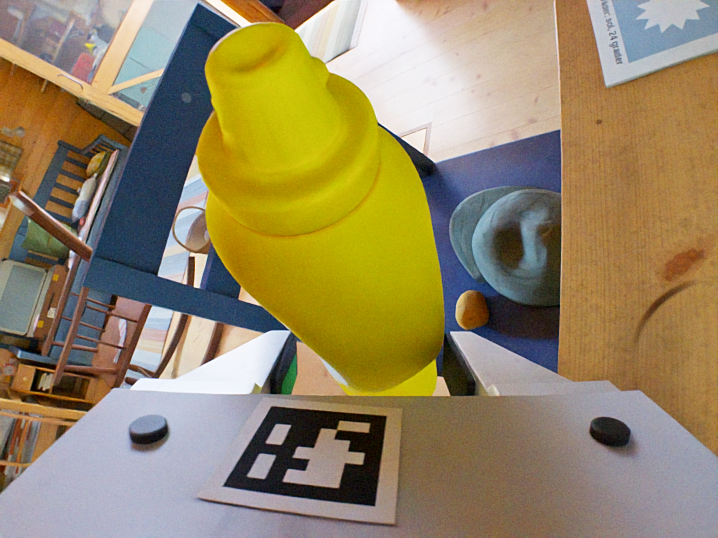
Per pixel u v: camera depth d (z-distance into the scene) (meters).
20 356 2.880
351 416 0.068
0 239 3.240
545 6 1.325
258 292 0.100
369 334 0.100
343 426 0.065
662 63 0.280
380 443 0.061
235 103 0.071
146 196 0.500
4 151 3.257
